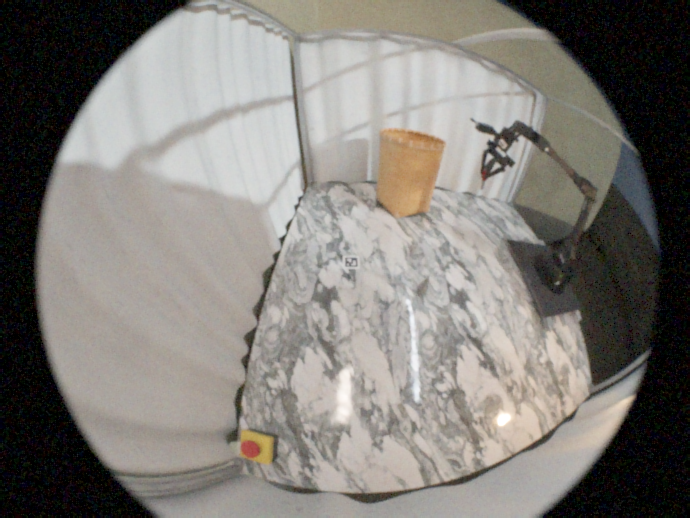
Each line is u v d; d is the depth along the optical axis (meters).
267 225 0.563
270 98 0.412
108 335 0.087
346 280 0.575
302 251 0.652
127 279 0.134
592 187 0.194
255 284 0.507
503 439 0.247
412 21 0.471
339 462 0.275
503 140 0.337
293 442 0.302
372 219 0.757
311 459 0.277
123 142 0.074
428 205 0.746
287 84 0.506
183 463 0.115
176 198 0.218
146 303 0.164
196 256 0.264
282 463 0.264
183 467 0.107
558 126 0.716
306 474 0.250
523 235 0.729
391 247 0.658
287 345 0.452
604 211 1.642
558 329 0.408
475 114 0.578
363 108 0.668
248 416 0.330
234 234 0.403
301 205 0.833
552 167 1.130
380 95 0.599
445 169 0.870
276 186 0.613
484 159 0.436
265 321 0.492
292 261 0.624
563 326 0.403
